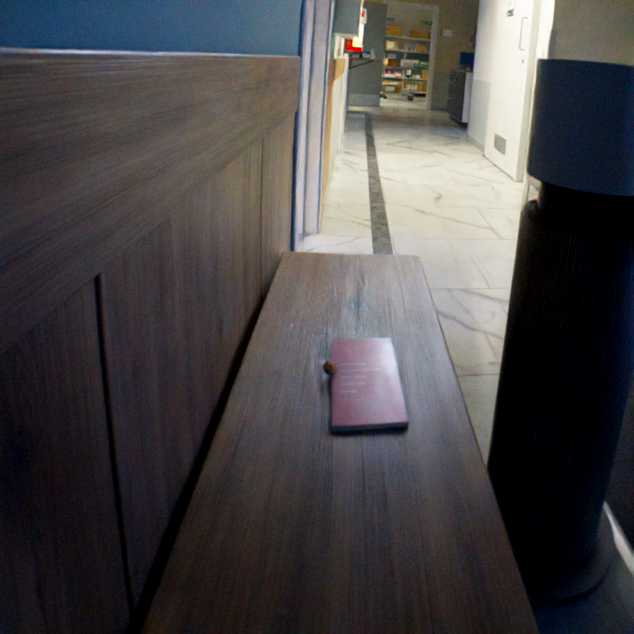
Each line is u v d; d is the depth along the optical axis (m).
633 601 0.752
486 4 5.758
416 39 13.802
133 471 0.353
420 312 0.923
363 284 1.019
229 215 0.662
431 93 9.931
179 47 0.447
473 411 1.248
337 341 0.777
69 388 0.267
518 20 4.330
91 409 0.292
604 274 0.698
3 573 0.204
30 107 0.214
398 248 2.403
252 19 0.747
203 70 0.480
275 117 0.949
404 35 13.793
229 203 0.660
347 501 0.479
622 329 0.719
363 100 9.532
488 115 5.138
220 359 0.623
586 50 3.784
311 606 0.367
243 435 0.554
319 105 2.387
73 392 0.272
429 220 2.896
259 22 0.801
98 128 0.280
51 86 0.229
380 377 0.694
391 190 3.496
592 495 0.767
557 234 0.718
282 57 0.981
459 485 0.516
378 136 5.928
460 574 0.409
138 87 0.333
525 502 0.773
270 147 0.973
